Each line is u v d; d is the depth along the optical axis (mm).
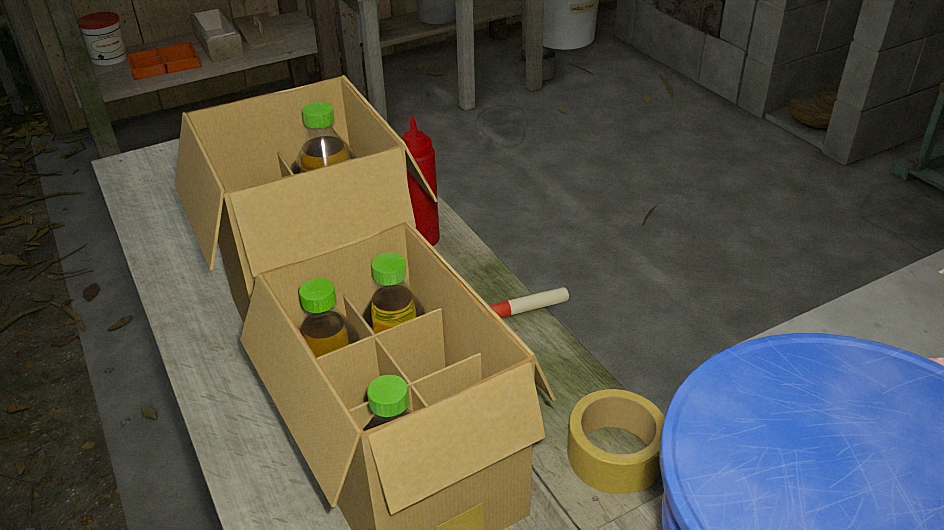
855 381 495
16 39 3000
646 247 2387
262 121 1014
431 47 3544
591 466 862
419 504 743
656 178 2675
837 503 428
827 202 2541
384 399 695
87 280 2338
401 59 3455
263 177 1057
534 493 878
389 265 839
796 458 452
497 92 3191
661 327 2118
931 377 496
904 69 2569
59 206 2643
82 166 2837
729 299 2197
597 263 2334
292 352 749
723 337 2083
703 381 499
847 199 2551
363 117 990
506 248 2401
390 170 894
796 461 450
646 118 2994
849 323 795
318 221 876
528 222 2501
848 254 2335
